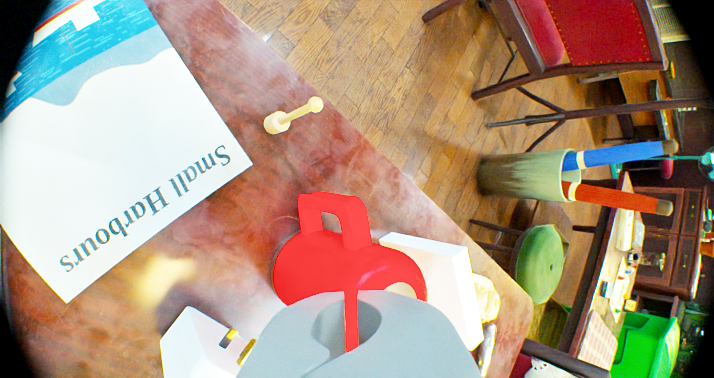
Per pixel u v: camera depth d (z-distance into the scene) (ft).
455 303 1.177
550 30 3.860
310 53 3.437
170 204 0.948
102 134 0.831
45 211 0.759
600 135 8.481
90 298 0.849
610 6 2.833
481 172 5.114
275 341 0.317
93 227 0.832
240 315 1.111
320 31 3.486
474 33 5.007
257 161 1.115
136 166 0.888
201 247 1.027
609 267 4.157
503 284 2.057
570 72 3.869
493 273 1.980
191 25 0.960
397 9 4.082
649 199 3.343
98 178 0.833
